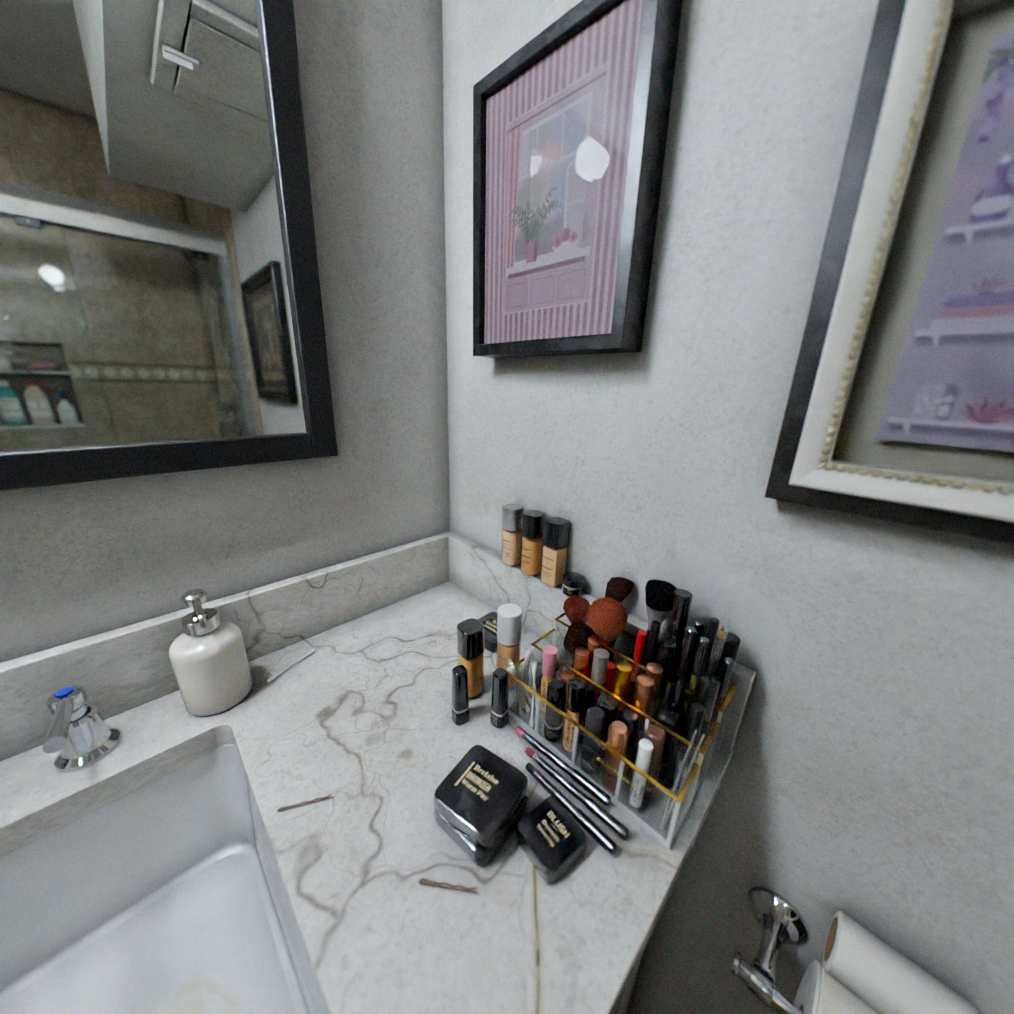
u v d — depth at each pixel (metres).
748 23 0.308
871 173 0.252
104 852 0.381
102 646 0.418
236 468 0.489
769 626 0.390
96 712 0.391
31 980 0.347
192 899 0.415
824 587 0.350
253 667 0.526
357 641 0.588
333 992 0.244
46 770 0.374
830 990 0.350
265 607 0.534
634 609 0.502
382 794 0.369
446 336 0.665
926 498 0.265
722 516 0.402
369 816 0.349
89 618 0.420
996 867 0.302
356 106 0.487
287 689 0.491
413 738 0.429
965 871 0.316
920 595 0.305
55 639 0.404
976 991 0.324
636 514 0.473
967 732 0.300
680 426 0.414
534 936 0.274
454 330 0.647
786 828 0.417
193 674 0.424
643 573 0.482
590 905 0.292
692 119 0.350
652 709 0.408
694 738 0.354
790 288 0.325
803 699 0.381
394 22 0.493
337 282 0.522
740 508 0.388
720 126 0.336
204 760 0.436
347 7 0.454
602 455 0.491
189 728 0.429
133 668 0.442
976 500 0.250
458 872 0.310
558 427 0.532
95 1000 0.339
